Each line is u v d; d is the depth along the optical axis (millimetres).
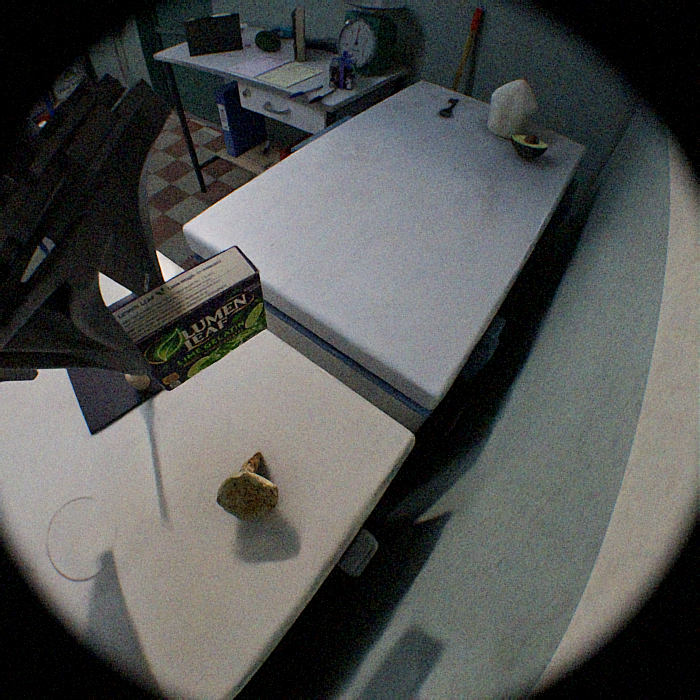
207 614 299
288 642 939
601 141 1030
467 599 228
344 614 621
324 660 491
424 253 577
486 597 206
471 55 1092
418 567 397
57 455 364
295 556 330
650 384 179
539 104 1076
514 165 739
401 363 469
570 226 1135
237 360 438
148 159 142
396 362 470
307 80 1126
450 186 679
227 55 1260
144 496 350
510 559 212
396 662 257
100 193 142
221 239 575
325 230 595
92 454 368
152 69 2204
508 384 594
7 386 402
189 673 270
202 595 307
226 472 368
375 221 613
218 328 216
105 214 152
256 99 1195
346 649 426
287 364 438
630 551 119
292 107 1130
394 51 1238
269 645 290
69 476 353
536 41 932
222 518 344
